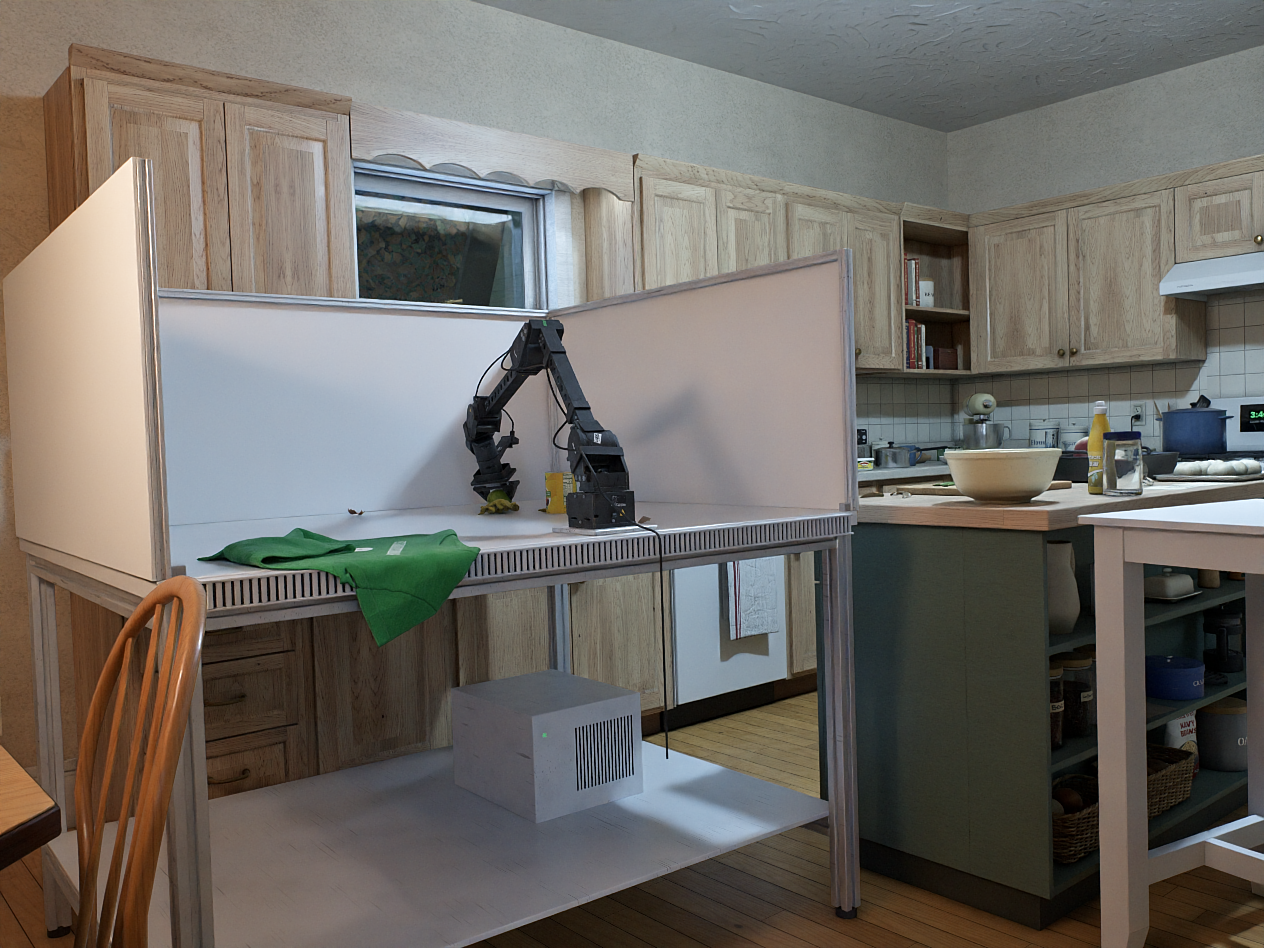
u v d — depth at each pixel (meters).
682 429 2.811
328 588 1.581
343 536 2.105
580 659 3.574
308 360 2.809
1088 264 5.059
